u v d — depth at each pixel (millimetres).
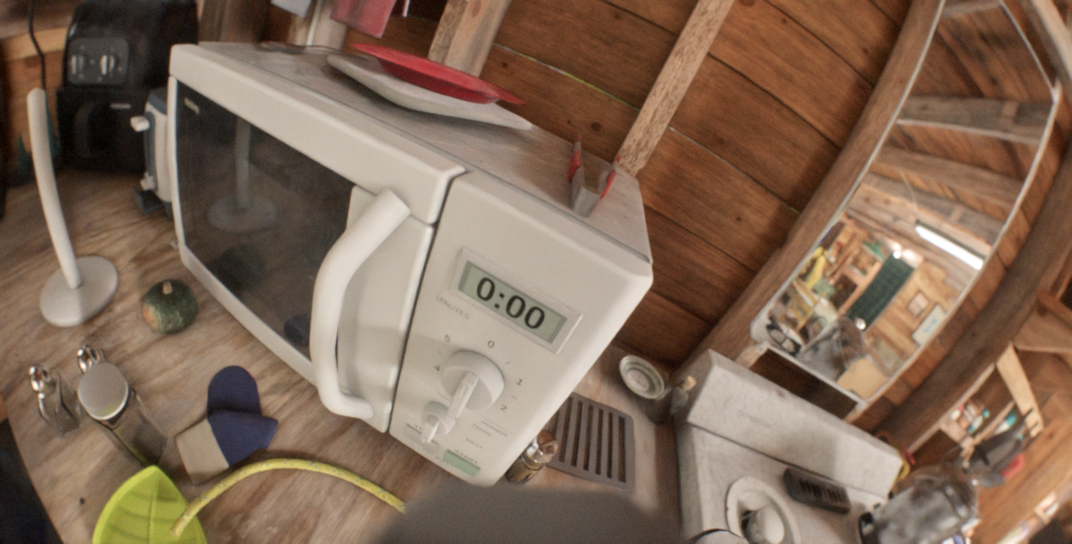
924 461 687
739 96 539
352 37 639
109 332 184
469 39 513
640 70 564
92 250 214
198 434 196
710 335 740
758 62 502
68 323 140
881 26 387
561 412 447
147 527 102
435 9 584
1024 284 373
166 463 157
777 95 517
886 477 510
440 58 492
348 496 244
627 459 421
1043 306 297
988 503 515
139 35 226
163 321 223
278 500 204
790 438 511
